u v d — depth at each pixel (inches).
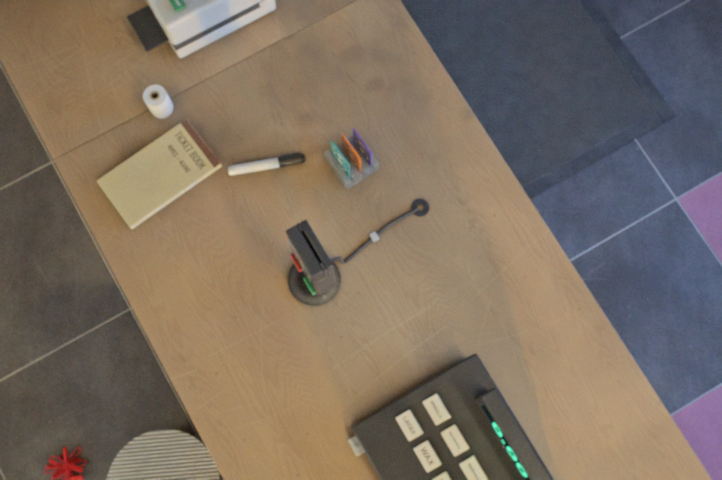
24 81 61.85
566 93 101.37
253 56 62.25
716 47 102.86
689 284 96.65
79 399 93.94
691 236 97.85
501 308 58.26
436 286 58.59
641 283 96.68
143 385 94.27
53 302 96.26
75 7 63.10
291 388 57.11
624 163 99.74
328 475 55.90
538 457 49.85
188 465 81.98
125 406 93.78
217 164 59.91
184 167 59.86
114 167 60.44
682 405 93.76
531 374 57.30
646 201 98.75
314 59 62.20
